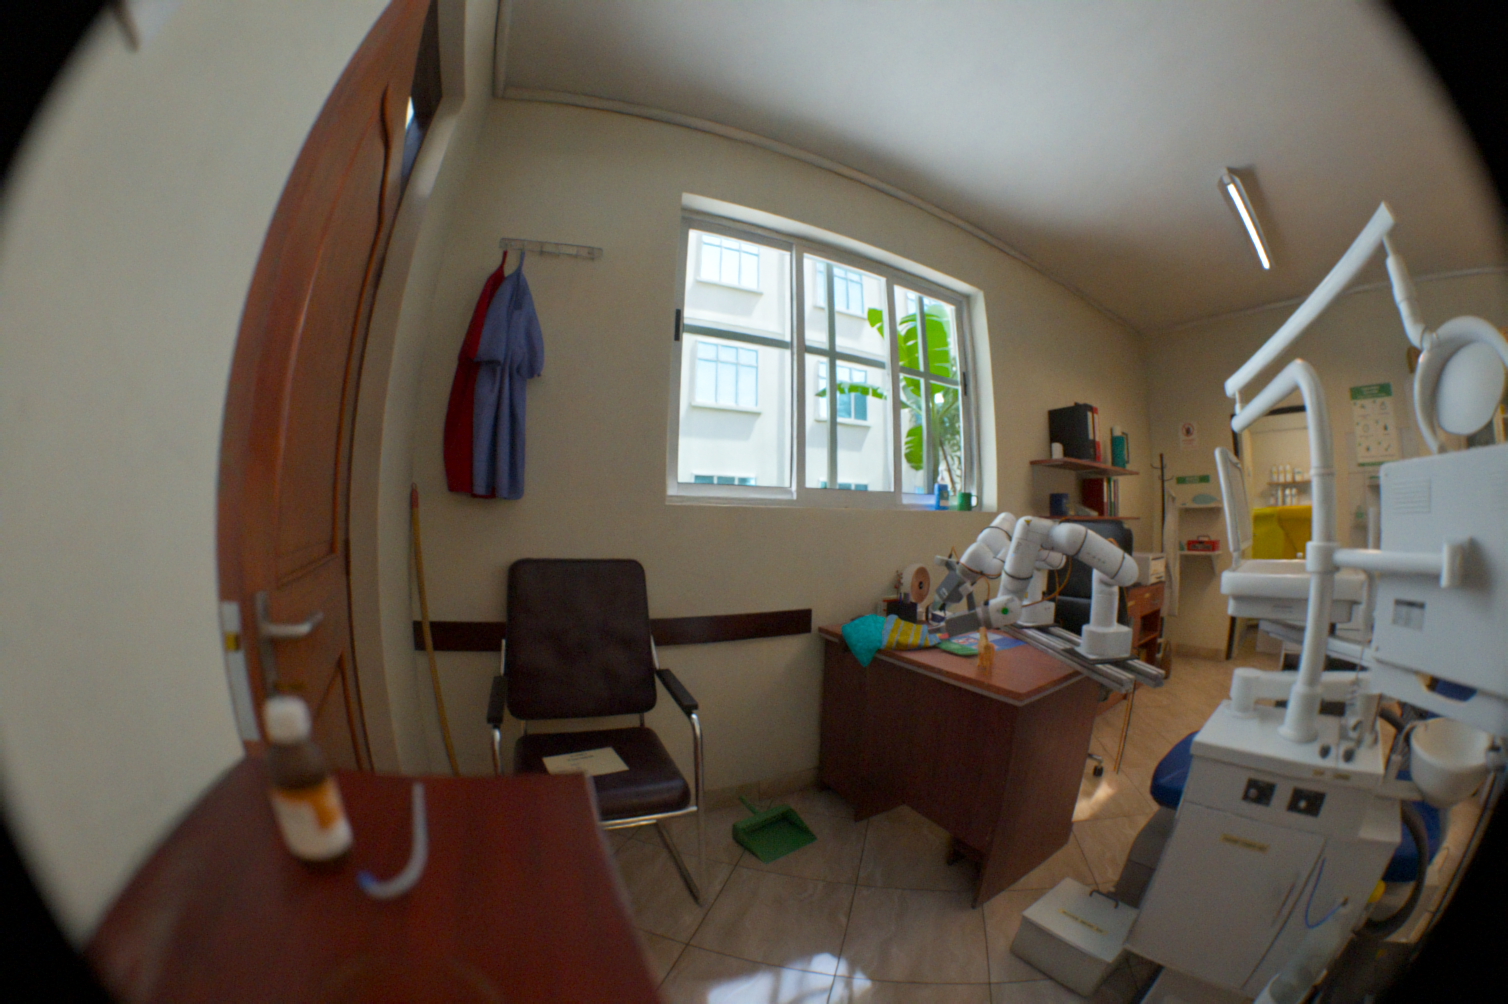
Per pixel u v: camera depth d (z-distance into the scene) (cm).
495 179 144.5
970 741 119.5
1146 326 331.3
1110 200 189.1
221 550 30.5
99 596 11.2
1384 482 29.5
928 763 133.1
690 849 145.5
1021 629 155.9
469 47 90.0
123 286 11.1
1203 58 76.5
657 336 170.4
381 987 10.9
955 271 238.5
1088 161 165.4
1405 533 24.5
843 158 200.2
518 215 148.9
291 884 14.6
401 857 21.6
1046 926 76.9
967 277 242.5
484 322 134.3
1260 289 212.8
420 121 99.9
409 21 39.7
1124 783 153.8
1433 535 18.2
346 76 32.9
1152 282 259.0
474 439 133.1
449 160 114.2
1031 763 110.7
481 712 140.9
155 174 10.1
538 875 23.7
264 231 28.0
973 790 115.3
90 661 9.2
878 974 84.9
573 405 157.9
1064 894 86.7
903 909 110.2
